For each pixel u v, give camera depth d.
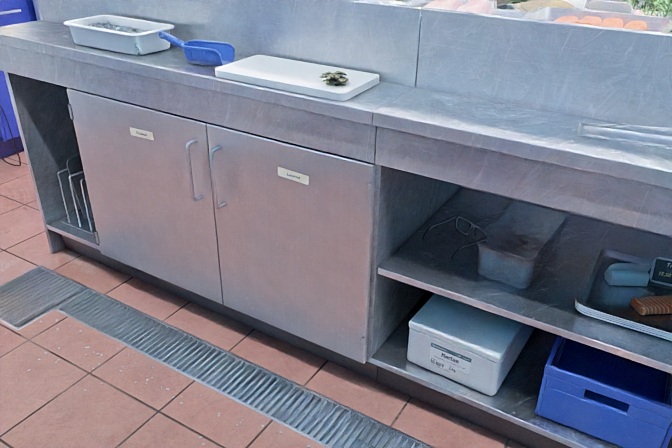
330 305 1.752
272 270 1.821
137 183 1.994
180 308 2.208
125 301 2.241
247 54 1.802
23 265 2.443
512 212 1.931
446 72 1.499
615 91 1.317
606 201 1.217
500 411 1.608
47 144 2.364
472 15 1.410
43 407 1.785
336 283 1.702
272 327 2.053
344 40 1.612
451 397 1.753
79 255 2.513
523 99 1.427
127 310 2.211
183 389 1.854
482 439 1.702
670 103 1.272
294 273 1.776
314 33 1.652
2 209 2.856
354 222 1.577
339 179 1.544
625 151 1.189
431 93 1.511
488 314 1.740
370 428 1.731
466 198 2.014
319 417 1.764
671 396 1.545
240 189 1.750
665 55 1.241
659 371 1.741
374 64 1.594
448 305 1.775
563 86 1.368
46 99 2.310
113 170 2.033
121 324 2.146
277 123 1.581
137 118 1.860
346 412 1.801
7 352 1.991
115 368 1.931
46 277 2.377
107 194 2.108
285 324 1.893
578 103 1.367
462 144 1.330
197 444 1.673
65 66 1.945
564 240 1.781
